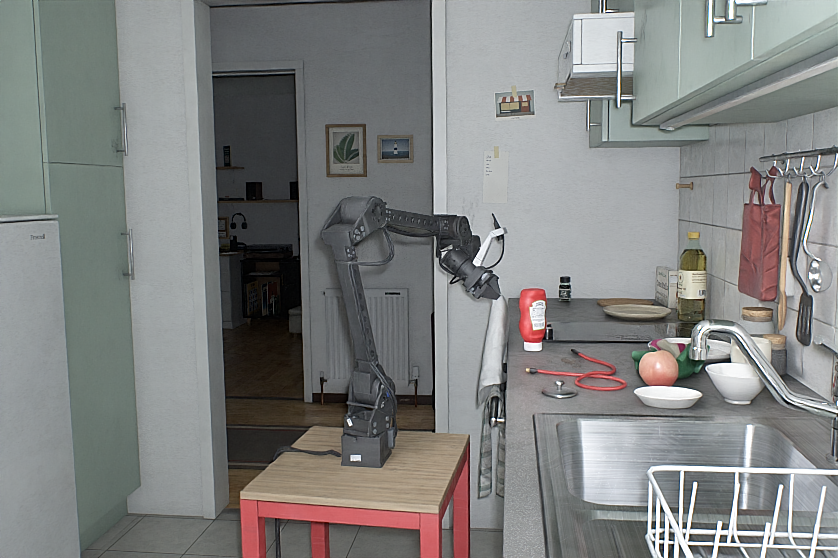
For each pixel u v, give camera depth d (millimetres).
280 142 7748
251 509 1506
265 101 7719
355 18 4511
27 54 2454
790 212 1652
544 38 2746
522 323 1894
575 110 2761
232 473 3590
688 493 1315
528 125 2787
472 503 2974
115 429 2921
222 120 7793
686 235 2634
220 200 7690
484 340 2896
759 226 1689
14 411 2245
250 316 7565
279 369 5703
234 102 7757
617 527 916
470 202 2843
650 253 2787
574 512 946
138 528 3005
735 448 1303
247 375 5525
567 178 2792
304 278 4705
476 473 2958
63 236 2577
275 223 7849
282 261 7452
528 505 974
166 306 3030
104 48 2833
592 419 1332
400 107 4539
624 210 2781
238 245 7922
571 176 2789
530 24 2746
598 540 883
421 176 4570
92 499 2759
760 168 1852
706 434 1308
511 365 1757
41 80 2460
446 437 1826
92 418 2759
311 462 1665
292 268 7440
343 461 1642
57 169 2541
